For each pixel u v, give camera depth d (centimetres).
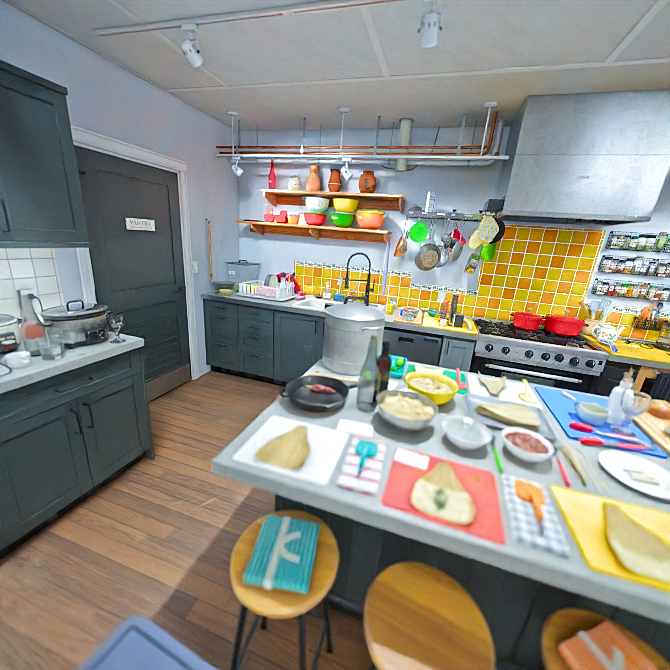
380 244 331.7
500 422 125.9
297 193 319.9
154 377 292.4
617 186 214.9
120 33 180.1
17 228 157.4
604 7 136.4
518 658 119.1
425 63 188.2
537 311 303.3
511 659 120.2
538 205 230.8
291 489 87.1
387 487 87.8
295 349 318.8
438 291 325.7
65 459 167.2
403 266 330.5
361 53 183.2
